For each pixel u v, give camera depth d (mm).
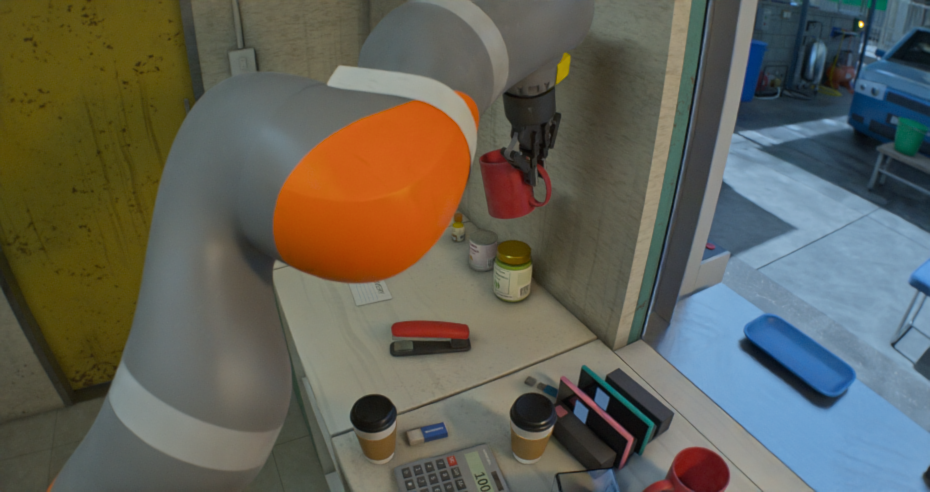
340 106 334
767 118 5562
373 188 315
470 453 739
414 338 936
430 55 400
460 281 1150
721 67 763
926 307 2435
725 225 3256
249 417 332
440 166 344
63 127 1485
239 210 335
